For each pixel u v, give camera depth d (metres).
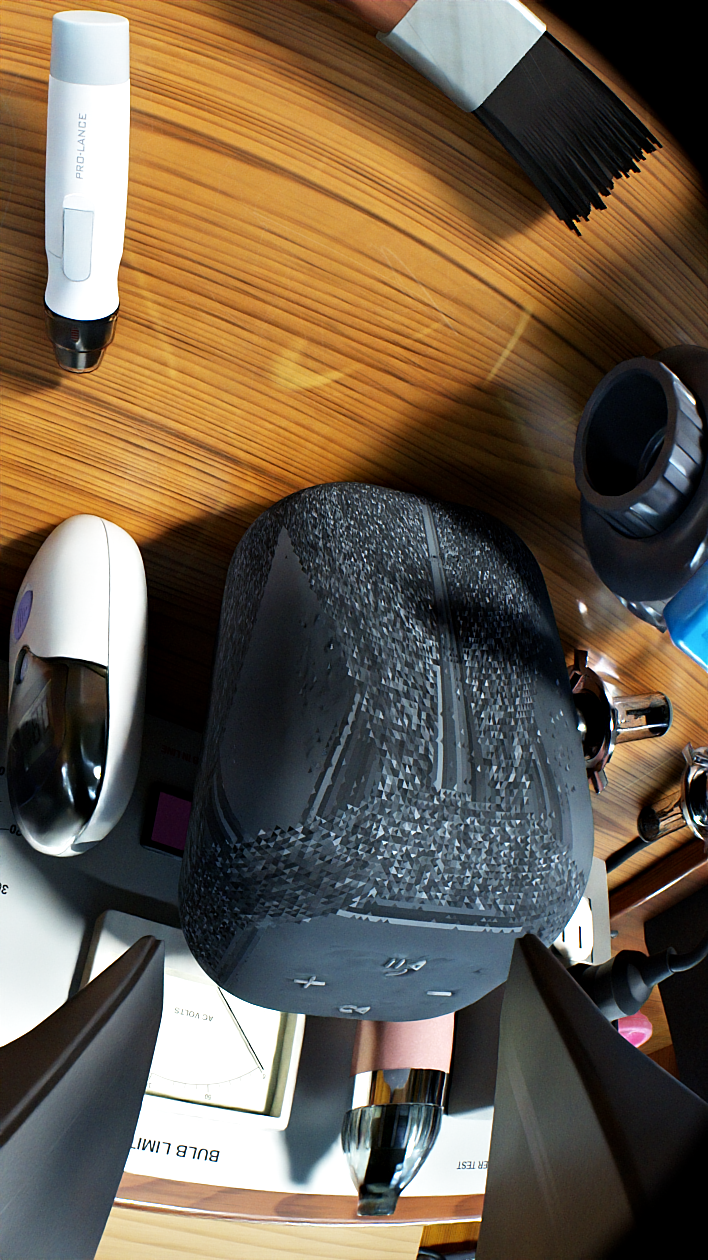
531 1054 0.059
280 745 0.144
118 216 0.150
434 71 0.102
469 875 0.121
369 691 0.141
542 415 0.165
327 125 0.131
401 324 0.164
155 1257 0.224
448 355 0.165
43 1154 0.061
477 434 0.178
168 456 0.218
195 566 0.247
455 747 0.130
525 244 0.133
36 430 0.224
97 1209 0.074
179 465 0.219
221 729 0.166
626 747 0.243
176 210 0.161
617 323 0.135
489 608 0.151
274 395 0.193
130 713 0.196
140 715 0.199
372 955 0.135
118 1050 0.077
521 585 0.157
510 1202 0.051
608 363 0.144
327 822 0.131
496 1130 0.064
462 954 0.128
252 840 0.141
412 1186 0.200
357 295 0.162
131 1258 0.223
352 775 0.131
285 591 0.170
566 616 0.211
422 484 0.197
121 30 0.110
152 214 0.163
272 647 0.163
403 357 0.171
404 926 0.127
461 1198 0.201
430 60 0.100
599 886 0.247
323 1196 0.199
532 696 0.136
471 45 0.092
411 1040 0.189
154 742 0.284
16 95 0.146
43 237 0.176
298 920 0.135
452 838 0.123
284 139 0.138
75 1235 0.068
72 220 0.149
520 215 0.128
